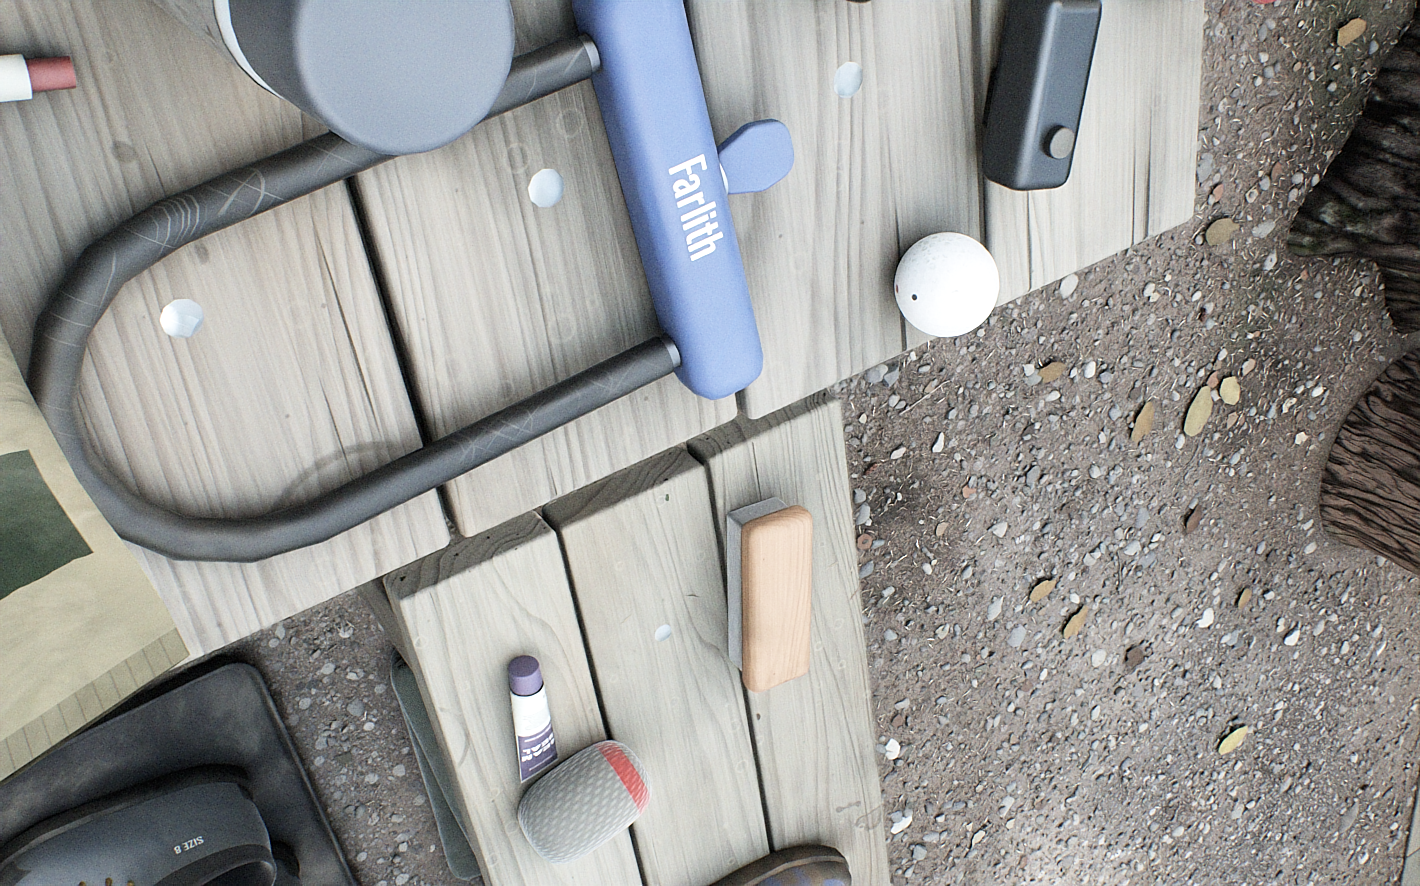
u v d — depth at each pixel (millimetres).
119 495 463
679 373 554
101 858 1354
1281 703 2601
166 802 1405
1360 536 2364
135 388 464
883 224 600
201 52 432
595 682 1091
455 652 999
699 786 1189
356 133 301
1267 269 2043
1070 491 2027
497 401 538
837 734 1254
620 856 1175
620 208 530
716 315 530
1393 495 2259
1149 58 639
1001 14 585
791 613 1090
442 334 514
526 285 523
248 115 447
